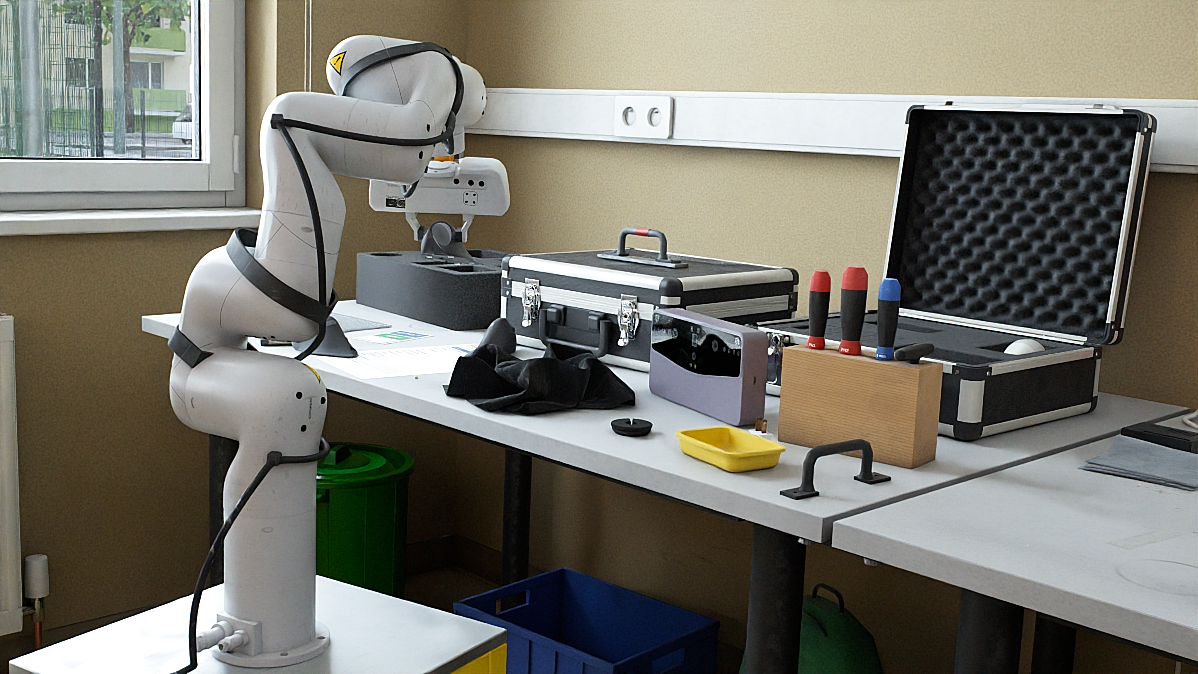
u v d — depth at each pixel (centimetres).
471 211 188.8
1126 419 183.0
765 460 147.5
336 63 147.3
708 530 269.1
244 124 289.0
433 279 239.5
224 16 279.8
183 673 130.8
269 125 136.3
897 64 228.4
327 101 140.2
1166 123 190.7
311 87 285.1
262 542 134.1
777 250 250.5
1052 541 126.2
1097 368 184.0
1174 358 198.0
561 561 302.8
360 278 261.6
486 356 189.4
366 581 265.4
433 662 137.8
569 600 266.8
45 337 252.5
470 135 314.2
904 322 203.0
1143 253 200.1
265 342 212.0
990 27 215.3
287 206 133.4
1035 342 184.0
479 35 308.8
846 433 155.8
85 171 263.8
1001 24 213.8
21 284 248.0
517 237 304.8
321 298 133.0
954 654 229.6
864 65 233.2
